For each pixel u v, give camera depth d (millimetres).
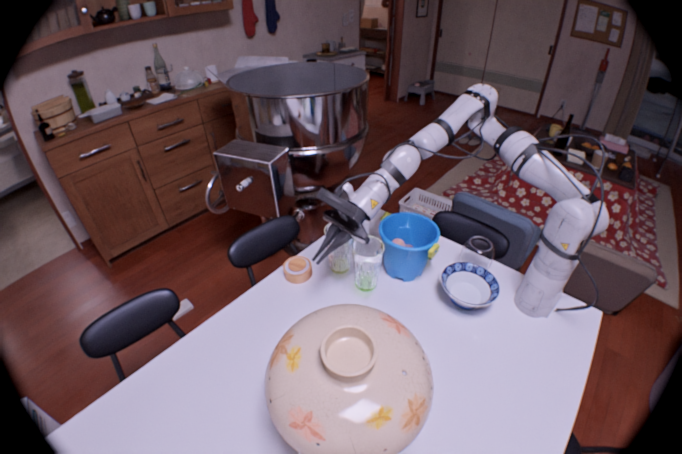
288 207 1414
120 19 1630
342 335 489
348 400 423
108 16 1481
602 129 3527
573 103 3621
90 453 519
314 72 1782
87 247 2055
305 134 1335
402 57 4080
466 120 884
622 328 1484
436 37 4358
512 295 835
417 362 478
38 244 2080
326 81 1796
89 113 1533
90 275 1846
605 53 3122
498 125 850
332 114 1323
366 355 469
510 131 759
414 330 759
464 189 2525
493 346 717
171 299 901
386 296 842
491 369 673
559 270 669
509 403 610
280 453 551
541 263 698
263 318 792
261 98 1258
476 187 2549
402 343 498
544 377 648
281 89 1813
